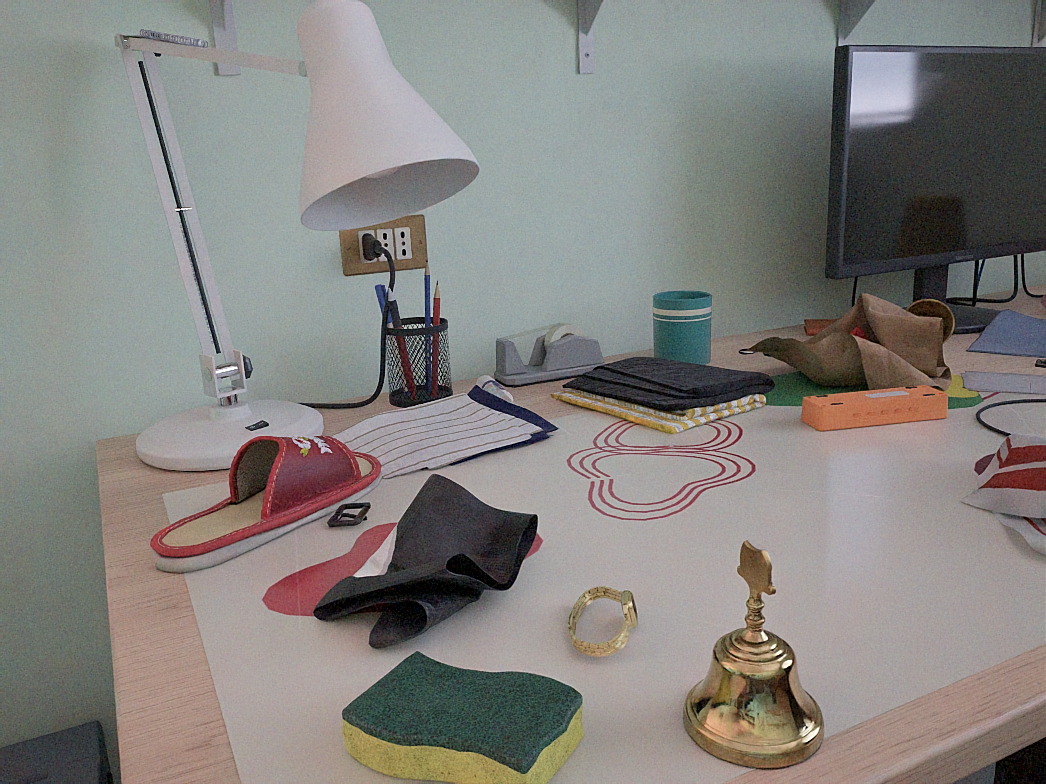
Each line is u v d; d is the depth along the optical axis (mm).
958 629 540
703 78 1325
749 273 1446
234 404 964
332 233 1125
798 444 884
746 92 1365
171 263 1047
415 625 544
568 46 1215
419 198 763
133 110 994
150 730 481
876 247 1287
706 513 729
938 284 1433
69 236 993
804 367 1105
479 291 1235
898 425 928
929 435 892
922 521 694
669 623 563
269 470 809
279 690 511
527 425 949
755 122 1385
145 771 449
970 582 596
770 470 818
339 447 794
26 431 1017
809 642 534
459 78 1156
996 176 1369
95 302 1020
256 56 765
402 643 555
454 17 1135
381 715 441
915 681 491
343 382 1175
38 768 964
